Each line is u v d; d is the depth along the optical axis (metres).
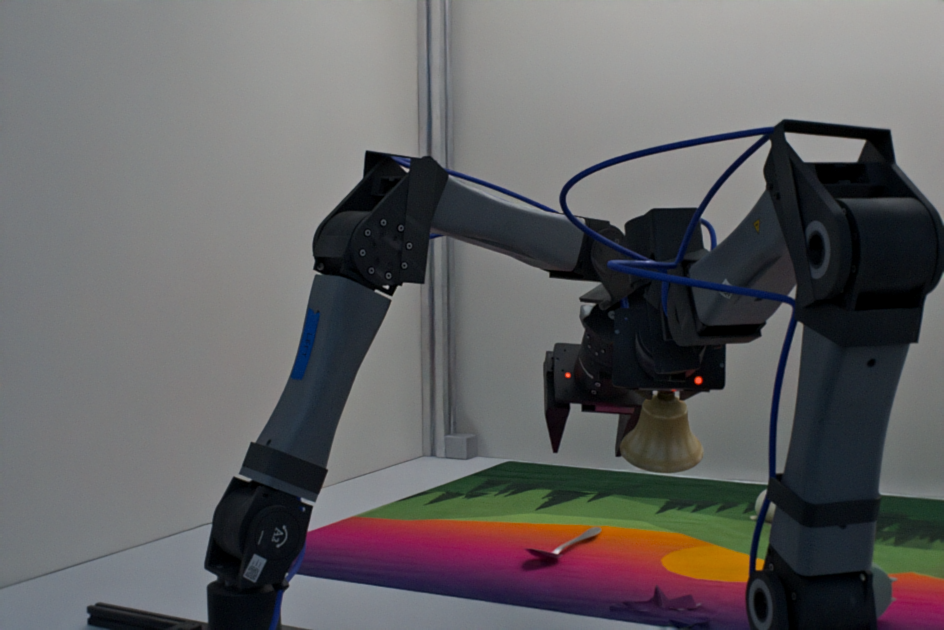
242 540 1.260
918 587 1.581
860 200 0.949
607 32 2.209
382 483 2.174
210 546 1.313
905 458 2.042
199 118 1.880
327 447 1.297
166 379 1.844
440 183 1.334
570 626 1.472
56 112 1.664
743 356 2.148
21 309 1.629
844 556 1.017
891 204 0.948
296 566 1.312
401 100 2.291
